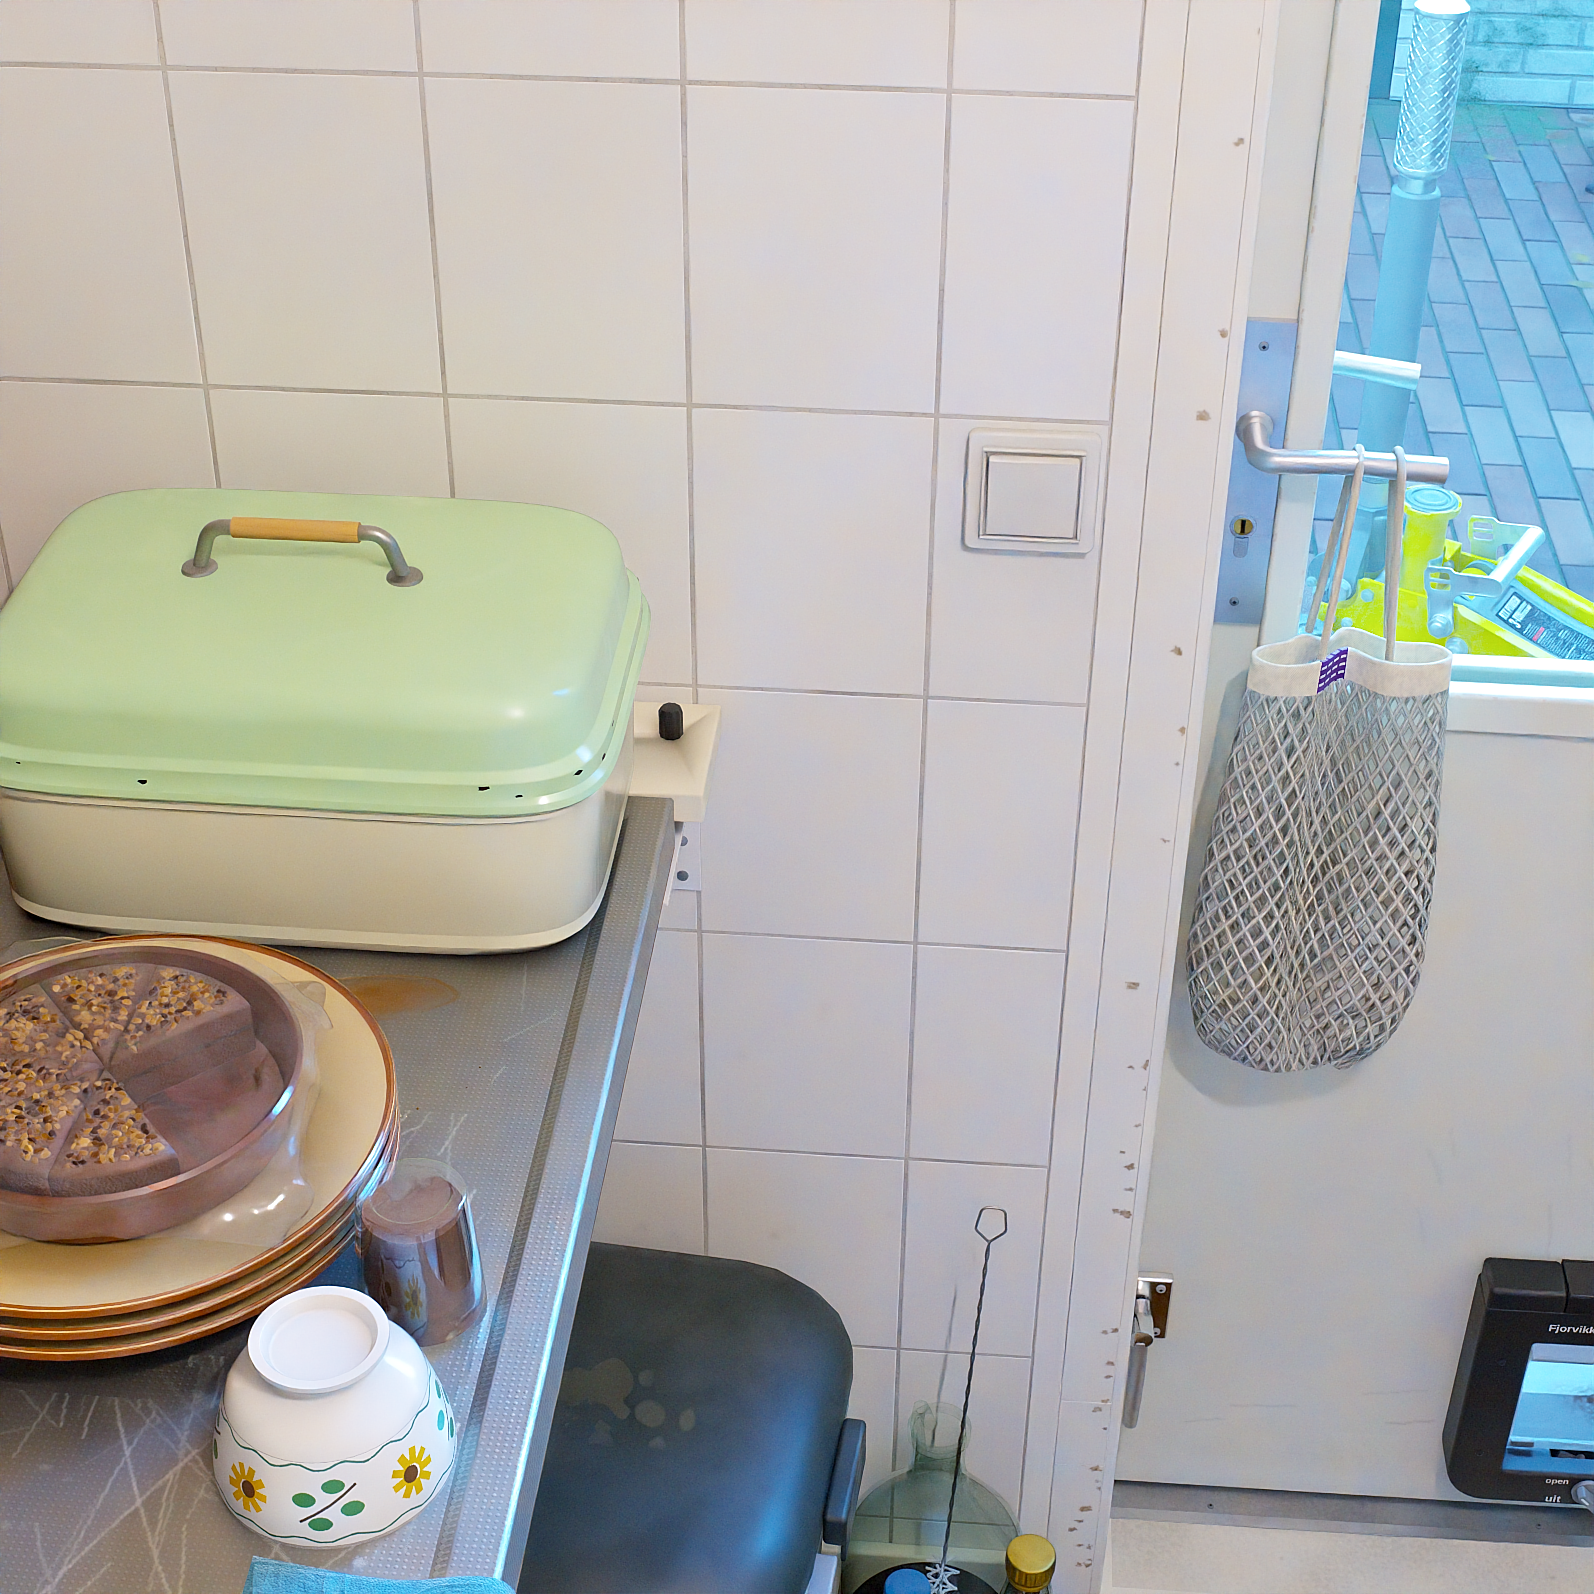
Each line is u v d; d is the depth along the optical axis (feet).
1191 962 6.065
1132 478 5.033
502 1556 3.548
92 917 4.691
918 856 5.599
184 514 4.857
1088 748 5.400
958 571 5.186
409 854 4.529
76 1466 3.687
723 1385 5.545
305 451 5.154
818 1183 6.172
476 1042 4.495
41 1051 4.008
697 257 4.847
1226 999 5.932
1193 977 5.968
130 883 4.627
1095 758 5.413
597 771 4.510
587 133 4.725
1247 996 5.906
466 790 4.422
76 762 4.460
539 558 4.742
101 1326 3.705
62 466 5.221
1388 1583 7.045
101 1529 3.592
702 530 5.181
